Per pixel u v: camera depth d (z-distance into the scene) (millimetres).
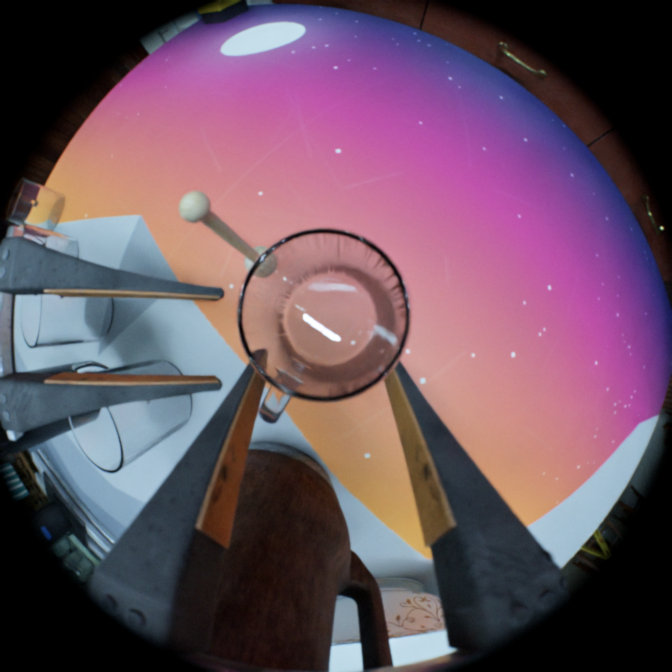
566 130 150
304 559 82
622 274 162
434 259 172
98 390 67
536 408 177
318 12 146
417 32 147
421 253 172
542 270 169
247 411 84
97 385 67
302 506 109
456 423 179
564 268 167
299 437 184
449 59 151
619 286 163
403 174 168
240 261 177
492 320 174
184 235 176
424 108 162
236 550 70
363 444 182
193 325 181
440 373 177
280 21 150
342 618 127
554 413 176
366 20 147
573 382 174
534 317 172
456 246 171
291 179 171
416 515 186
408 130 165
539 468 180
